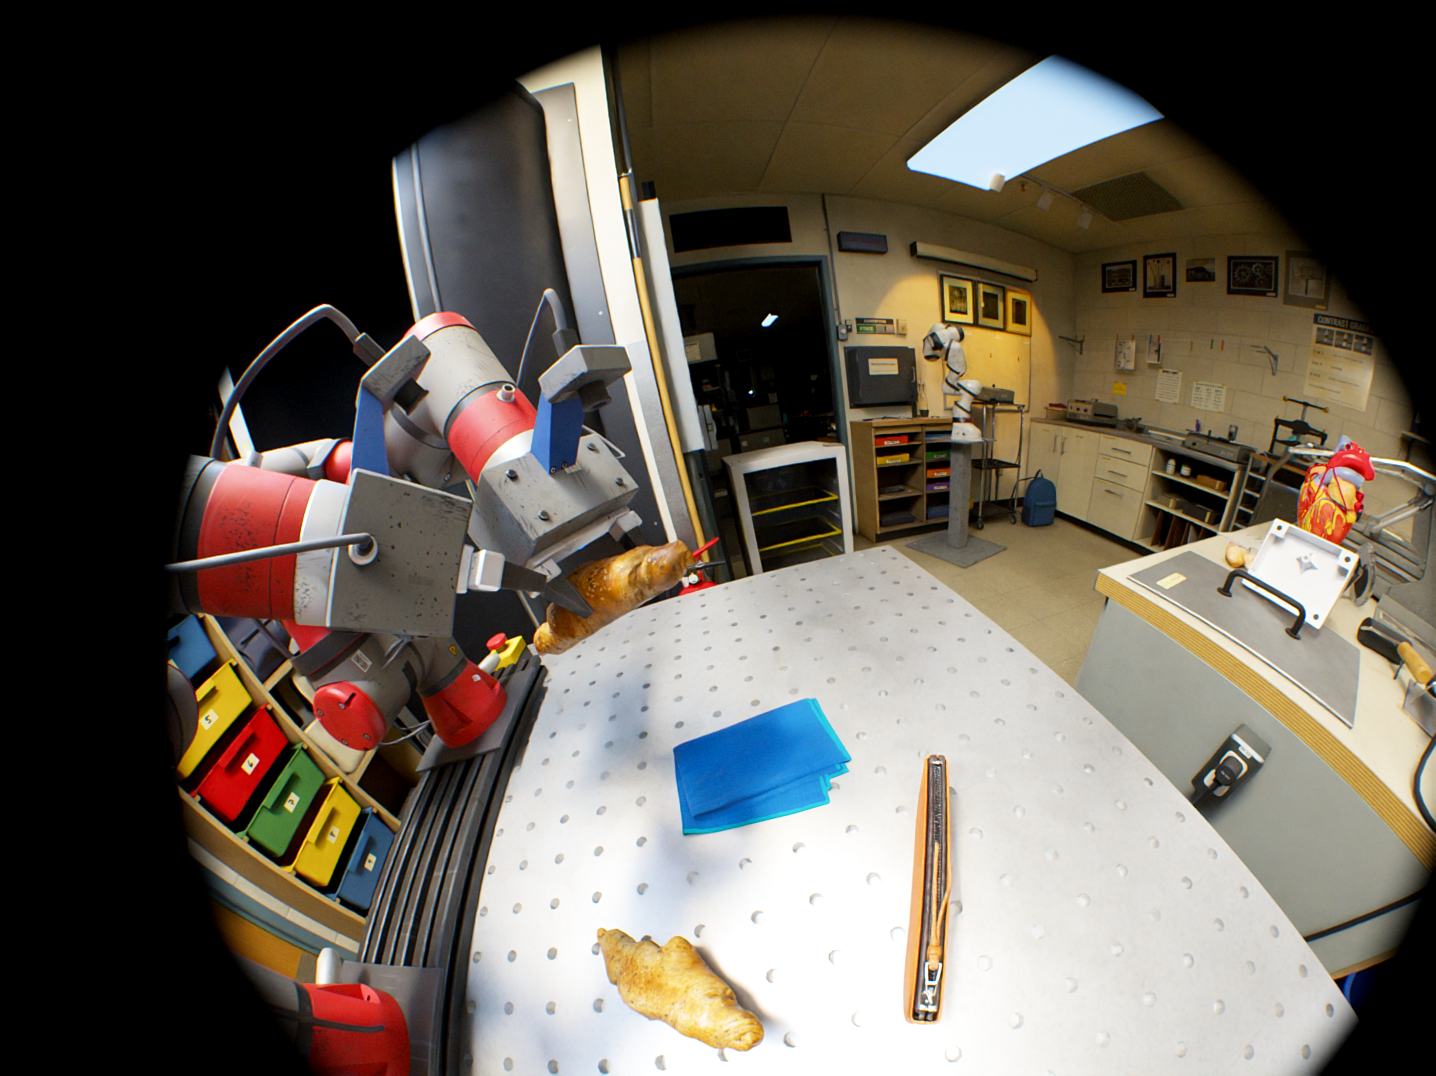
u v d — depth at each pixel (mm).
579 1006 192
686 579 1102
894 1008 191
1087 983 171
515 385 167
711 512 1472
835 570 732
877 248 1577
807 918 254
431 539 104
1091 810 280
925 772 285
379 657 242
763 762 375
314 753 517
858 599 630
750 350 5818
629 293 592
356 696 206
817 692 461
